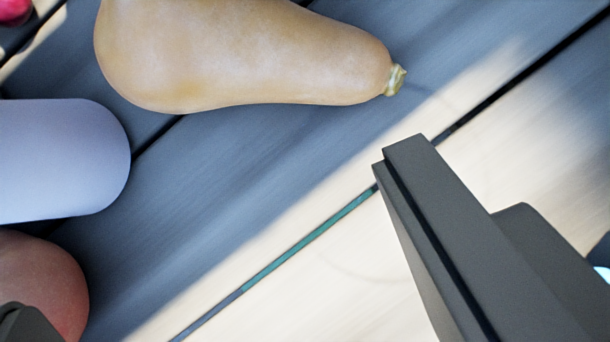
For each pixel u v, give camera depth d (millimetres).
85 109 239
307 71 199
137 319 262
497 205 220
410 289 230
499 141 219
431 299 55
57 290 223
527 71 306
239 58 192
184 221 254
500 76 218
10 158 187
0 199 187
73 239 269
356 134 232
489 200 220
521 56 215
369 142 231
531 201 217
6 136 188
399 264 230
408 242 54
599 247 211
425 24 224
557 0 211
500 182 219
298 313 242
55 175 207
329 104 214
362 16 230
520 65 216
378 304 233
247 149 245
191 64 188
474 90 220
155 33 182
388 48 228
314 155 237
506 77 217
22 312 66
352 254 235
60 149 210
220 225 249
